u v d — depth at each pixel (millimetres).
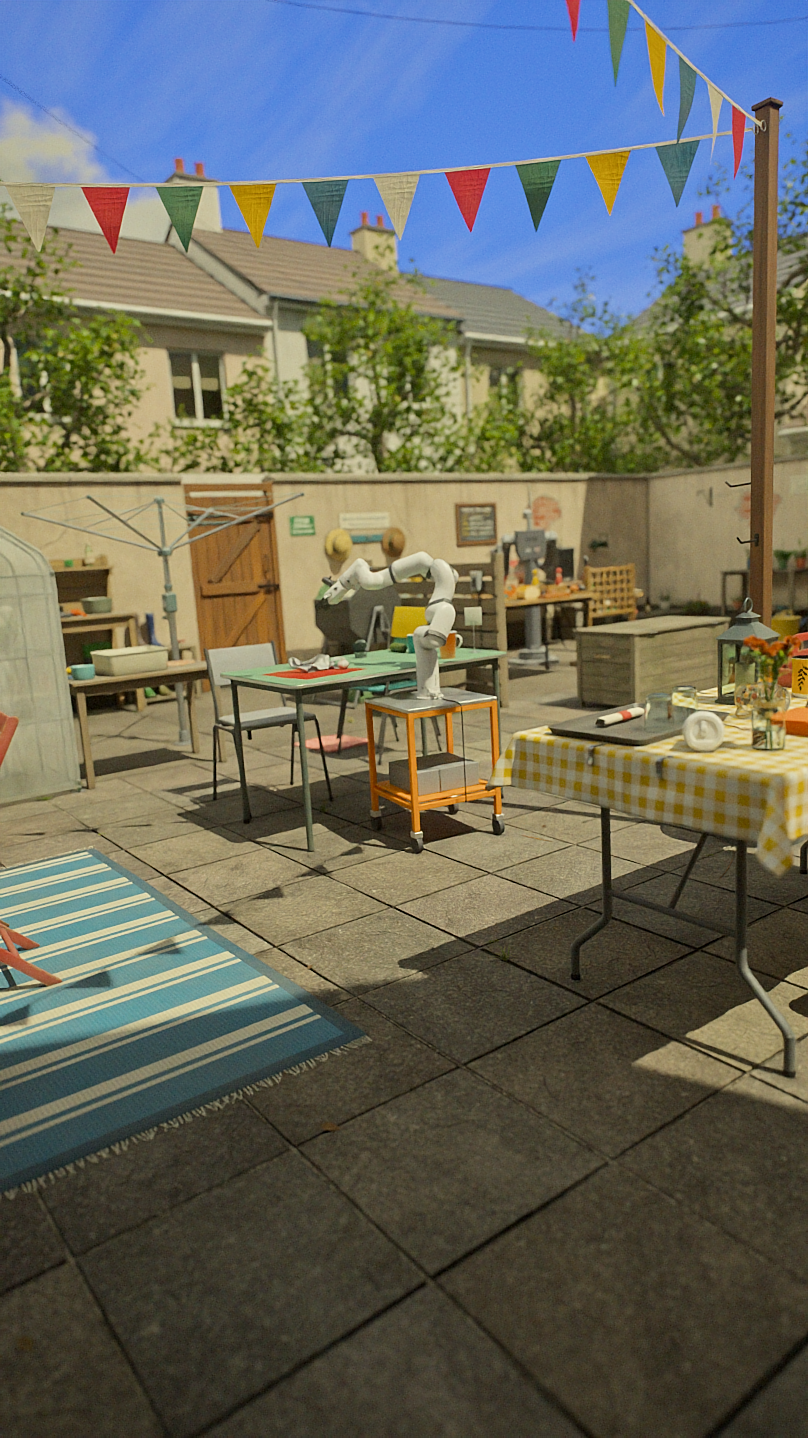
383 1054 2303
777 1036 2279
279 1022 2486
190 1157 1952
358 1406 1363
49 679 5465
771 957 2699
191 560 8652
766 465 3486
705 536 11812
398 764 4017
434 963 2790
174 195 3199
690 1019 2382
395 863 3701
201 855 3950
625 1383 1374
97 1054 2379
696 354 13702
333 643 9694
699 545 11904
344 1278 1603
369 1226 1721
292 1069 2261
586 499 11741
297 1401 1377
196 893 3501
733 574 11268
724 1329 1457
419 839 3790
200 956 2931
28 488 7724
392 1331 1489
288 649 9378
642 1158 1863
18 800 5102
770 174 3305
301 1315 1531
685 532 12044
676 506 12094
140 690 7916
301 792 4903
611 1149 1895
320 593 7740
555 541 9367
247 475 11490
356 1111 2076
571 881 3390
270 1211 1777
